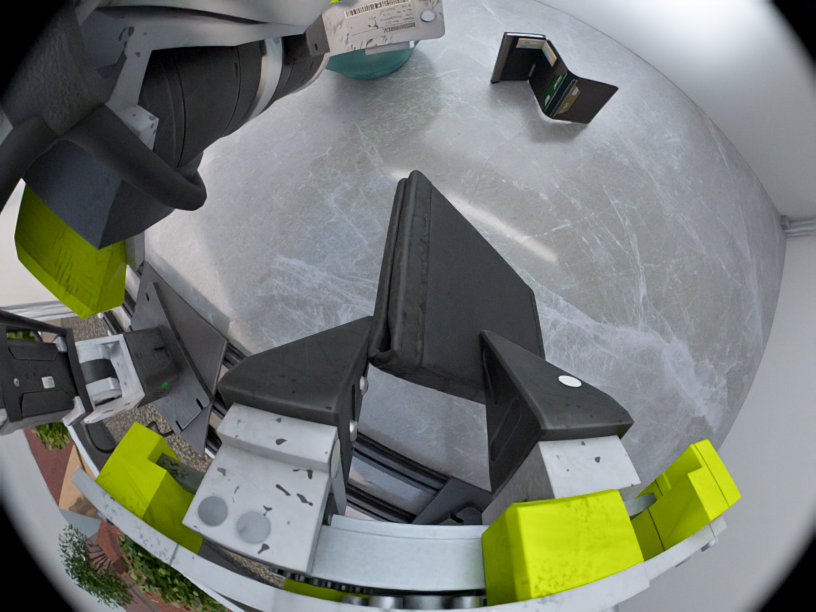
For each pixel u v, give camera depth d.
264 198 0.274
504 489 0.058
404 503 0.280
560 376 0.070
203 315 0.292
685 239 0.225
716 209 0.214
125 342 0.207
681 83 0.193
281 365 0.057
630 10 0.146
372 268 0.265
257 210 0.275
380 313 0.086
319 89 0.259
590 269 0.243
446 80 0.245
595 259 0.242
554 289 0.249
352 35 0.090
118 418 1.579
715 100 0.165
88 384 0.132
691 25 0.099
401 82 0.250
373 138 0.257
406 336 0.079
